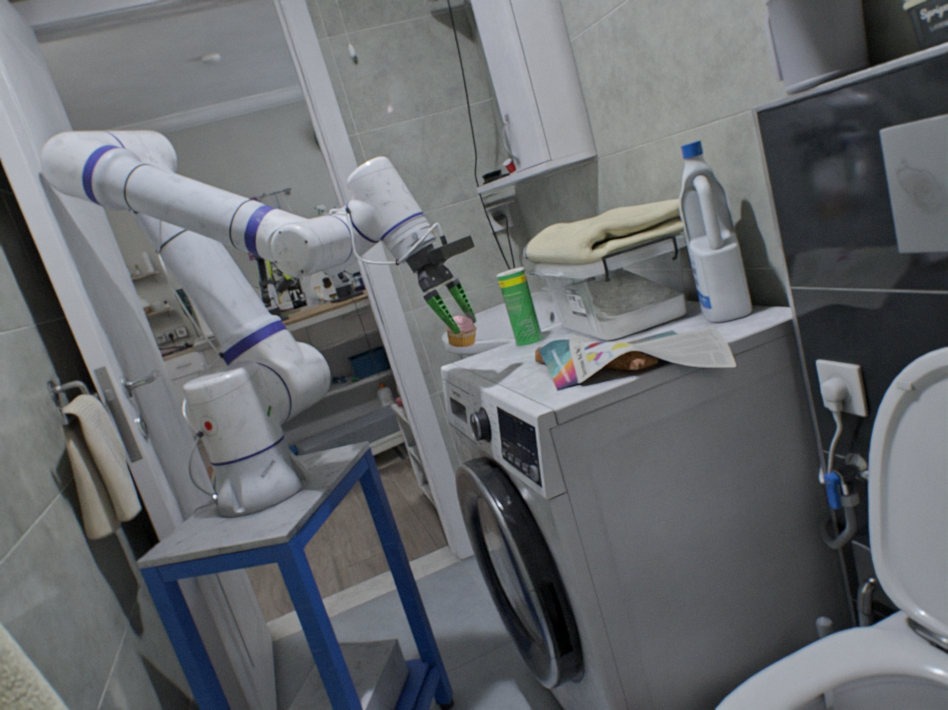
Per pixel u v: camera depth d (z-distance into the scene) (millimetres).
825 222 1070
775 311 1319
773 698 976
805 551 1331
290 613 2529
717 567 1274
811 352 1191
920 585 1010
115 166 1388
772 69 1211
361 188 1351
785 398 1276
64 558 1189
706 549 1262
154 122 5684
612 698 1235
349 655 1718
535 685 1796
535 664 1458
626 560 1214
